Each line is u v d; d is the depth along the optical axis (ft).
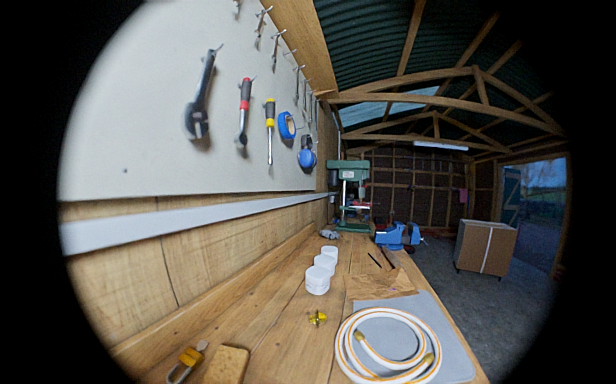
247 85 0.965
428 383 0.386
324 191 4.929
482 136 6.396
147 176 0.493
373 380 0.455
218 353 0.536
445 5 1.371
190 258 0.814
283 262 2.037
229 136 1.032
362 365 0.577
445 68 3.739
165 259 0.635
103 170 0.283
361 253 2.430
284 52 1.574
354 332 0.886
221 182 1.008
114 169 0.331
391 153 12.498
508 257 3.546
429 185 11.640
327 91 2.932
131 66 0.273
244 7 0.733
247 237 1.452
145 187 0.487
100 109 0.217
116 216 0.381
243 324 0.887
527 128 3.529
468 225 5.048
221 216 1.037
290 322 0.986
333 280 1.645
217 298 0.928
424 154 11.597
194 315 0.698
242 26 0.815
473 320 2.545
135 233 0.439
